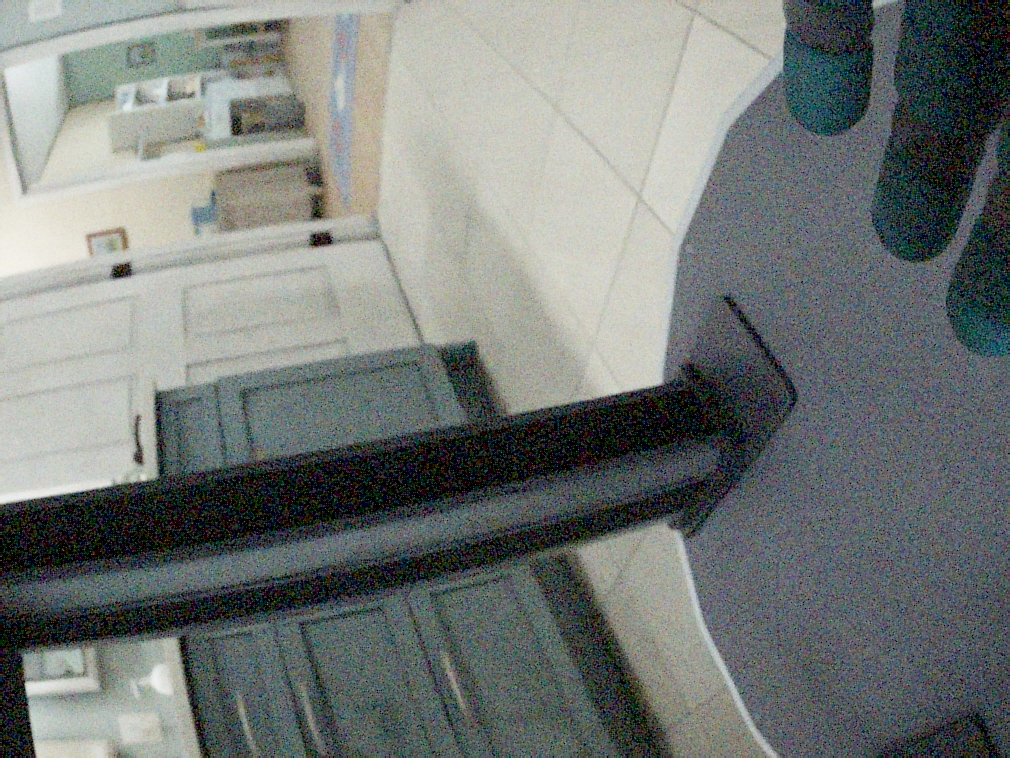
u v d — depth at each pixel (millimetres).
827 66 80
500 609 1277
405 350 1712
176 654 1051
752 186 436
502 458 442
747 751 908
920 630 337
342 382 1616
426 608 1246
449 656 1184
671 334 560
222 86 5077
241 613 409
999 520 282
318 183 4252
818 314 401
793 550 450
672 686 1112
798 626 449
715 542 540
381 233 2669
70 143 5265
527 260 1420
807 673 440
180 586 359
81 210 3661
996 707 273
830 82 82
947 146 67
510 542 459
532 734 1103
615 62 982
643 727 1210
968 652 299
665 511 525
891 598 361
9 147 3097
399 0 1859
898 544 355
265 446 1450
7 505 340
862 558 385
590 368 1241
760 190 429
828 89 83
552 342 1372
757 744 884
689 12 793
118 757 1297
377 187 2614
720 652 547
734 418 488
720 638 546
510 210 1459
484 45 1434
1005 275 57
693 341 533
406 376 1663
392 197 2419
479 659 1196
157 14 1699
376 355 1684
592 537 505
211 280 2328
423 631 1211
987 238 59
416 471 424
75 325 2071
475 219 1665
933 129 67
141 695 1351
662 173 935
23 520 338
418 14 1841
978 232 61
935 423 323
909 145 71
